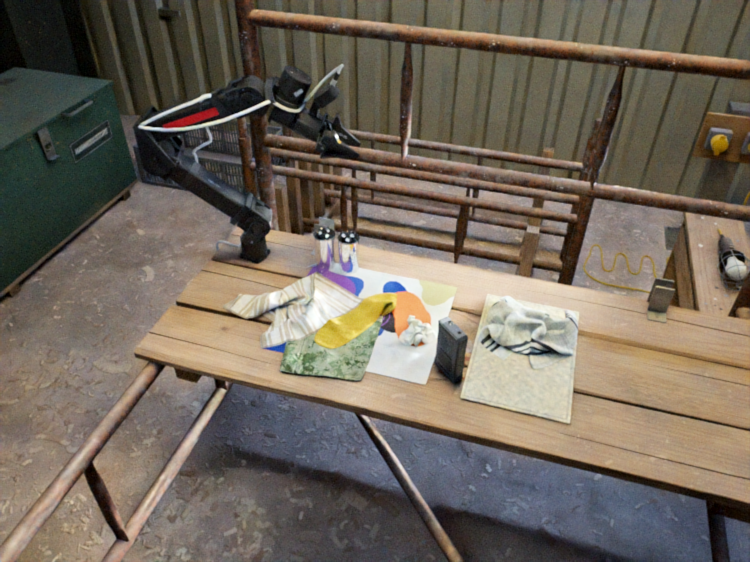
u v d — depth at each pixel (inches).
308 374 49.11
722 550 51.89
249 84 49.85
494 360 50.46
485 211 111.89
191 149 131.45
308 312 53.32
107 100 105.66
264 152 63.05
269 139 61.99
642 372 49.88
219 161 112.28
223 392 64.78
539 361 50.08
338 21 52.91
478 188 88.36
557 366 50.02
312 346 51.28
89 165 104.49
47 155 94.64
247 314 54.66
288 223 94.34
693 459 43.61
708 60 46.51
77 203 103.49
